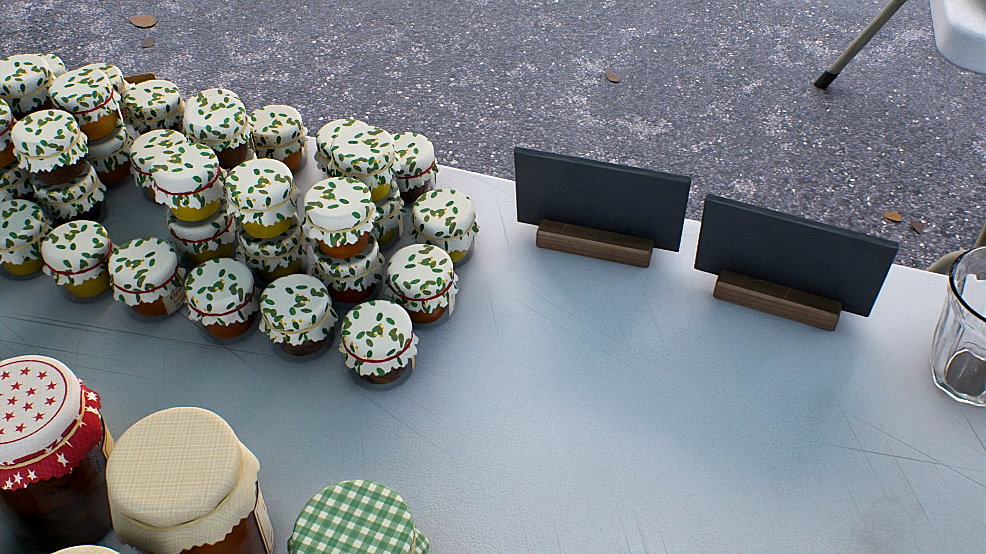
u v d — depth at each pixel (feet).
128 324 2.387
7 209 2.460
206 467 1.683
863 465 2.089
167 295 2.332
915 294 2.436
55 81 2.586
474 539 1.974
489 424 2.171
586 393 2.229
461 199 2.473
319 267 2.338
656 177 2.301
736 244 2.326
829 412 2.187
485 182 2.749
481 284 2.472
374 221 2.283
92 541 1.963
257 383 2.257
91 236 2.389
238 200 2.264
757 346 2.322
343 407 2.207
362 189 2.271
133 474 1.675
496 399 2.219
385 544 1.665
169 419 1.754
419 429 2.163
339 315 2.402
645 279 2.480
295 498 2.044
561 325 2.374
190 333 2.365
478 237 2.592
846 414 2.183
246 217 2.289
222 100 2.522
